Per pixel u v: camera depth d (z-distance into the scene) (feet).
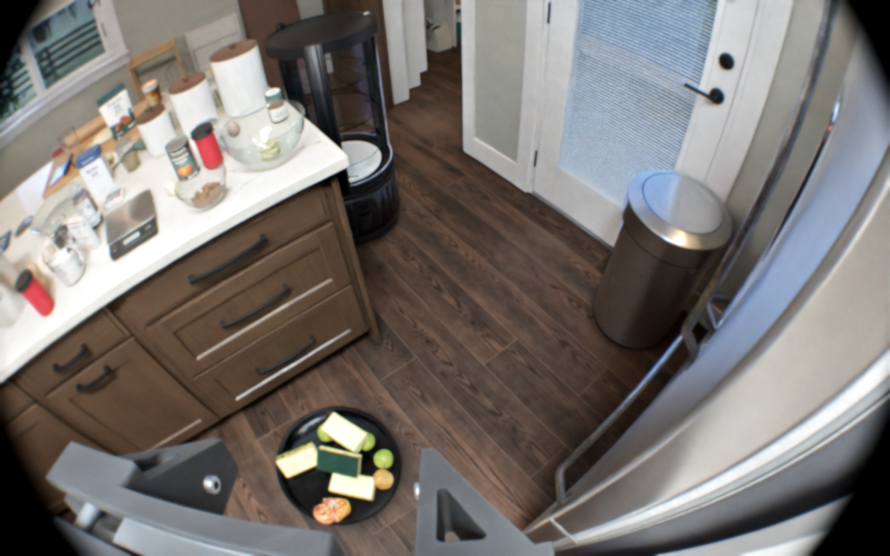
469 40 6.710
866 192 0.348
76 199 2.717
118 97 3.875
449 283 6.311
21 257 2.811
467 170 8.171
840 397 0.472
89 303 2.420
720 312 5.147
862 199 0.358
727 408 0.733
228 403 4.293
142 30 7.460
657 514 1.190
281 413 4.919
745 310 1.307
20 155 6.473
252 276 3.592
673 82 4.593
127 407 3.299
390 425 4.836
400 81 9.852
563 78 5.672
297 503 4.018
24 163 6.673
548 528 2.382
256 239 3.404
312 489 4.212
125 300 2.778
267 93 3.725
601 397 4.940
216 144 3.323
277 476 4.328
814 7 2.268
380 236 6.982
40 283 2.349
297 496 4.138
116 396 3.137
